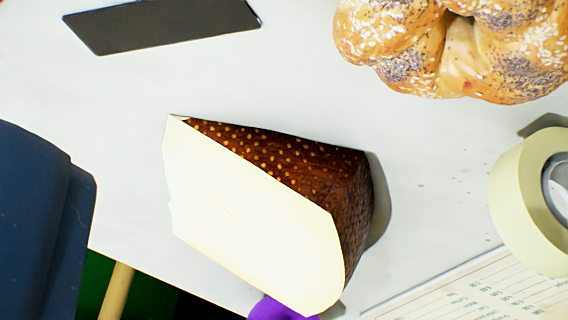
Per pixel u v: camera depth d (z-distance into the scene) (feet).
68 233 0.311
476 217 1.680
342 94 1.464
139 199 1.813
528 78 1.220
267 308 1.962
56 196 0.314
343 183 1.537
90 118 1.622
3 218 0.297
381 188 1.653
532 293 1.844
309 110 1.509
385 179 1.629
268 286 1.820
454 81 1.242
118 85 1.535
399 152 1.561
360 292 1.974
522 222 1.360
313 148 1.563
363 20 1.183
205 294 2.096
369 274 1.906
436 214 1.692
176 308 7.300
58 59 1.505
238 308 2.126
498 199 1.392
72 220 0.315
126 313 4.535
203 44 1.421
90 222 0.320
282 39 1.384
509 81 1.222
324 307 1.749
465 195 1.630
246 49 1.414
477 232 1.718
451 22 1.231
